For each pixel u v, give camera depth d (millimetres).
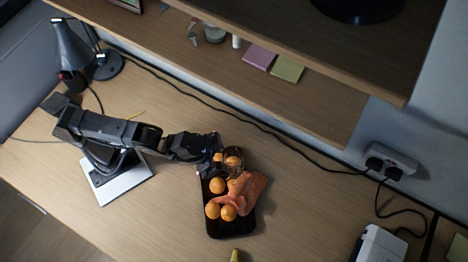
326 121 795
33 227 1880
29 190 1223
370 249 1042
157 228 1154
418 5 451
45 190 1222
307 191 1202
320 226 1147
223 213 1114
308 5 454
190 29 932
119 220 1169
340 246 1118
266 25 440
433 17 441
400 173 1018
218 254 1113
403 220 1151
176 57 890
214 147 852
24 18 1238
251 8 454
